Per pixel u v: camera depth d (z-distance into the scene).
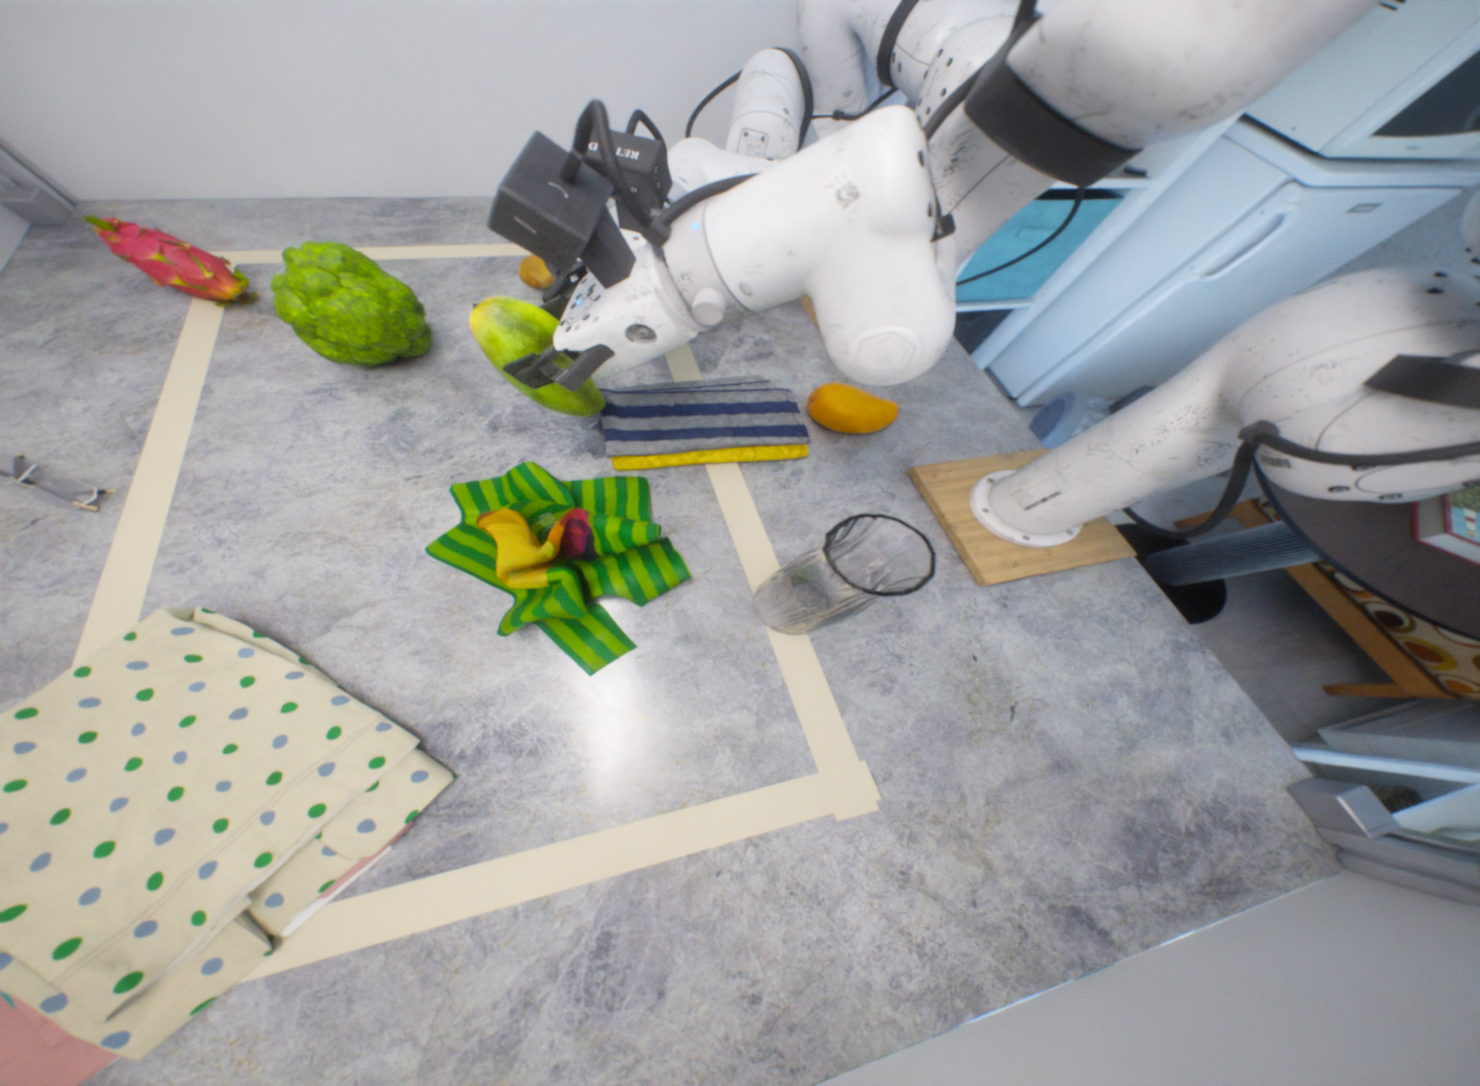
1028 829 0.370
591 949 0.310
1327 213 0.969
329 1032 0.280
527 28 0.565
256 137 0.612
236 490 0.449
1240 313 1.291
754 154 0.532
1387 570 0.768
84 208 0.632
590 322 0.291
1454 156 0.920
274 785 0.317
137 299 0.559
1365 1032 0.252
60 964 0.258
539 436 0.515
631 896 0.326
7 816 0.297
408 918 0.309
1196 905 0.355
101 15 0.491
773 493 0.508
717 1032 0.296
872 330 0.252
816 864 0.345
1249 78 0.145
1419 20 0.746
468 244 0.673
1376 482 0.228
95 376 0.498
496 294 0.625
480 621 0.410
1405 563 0.779
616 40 0.592
